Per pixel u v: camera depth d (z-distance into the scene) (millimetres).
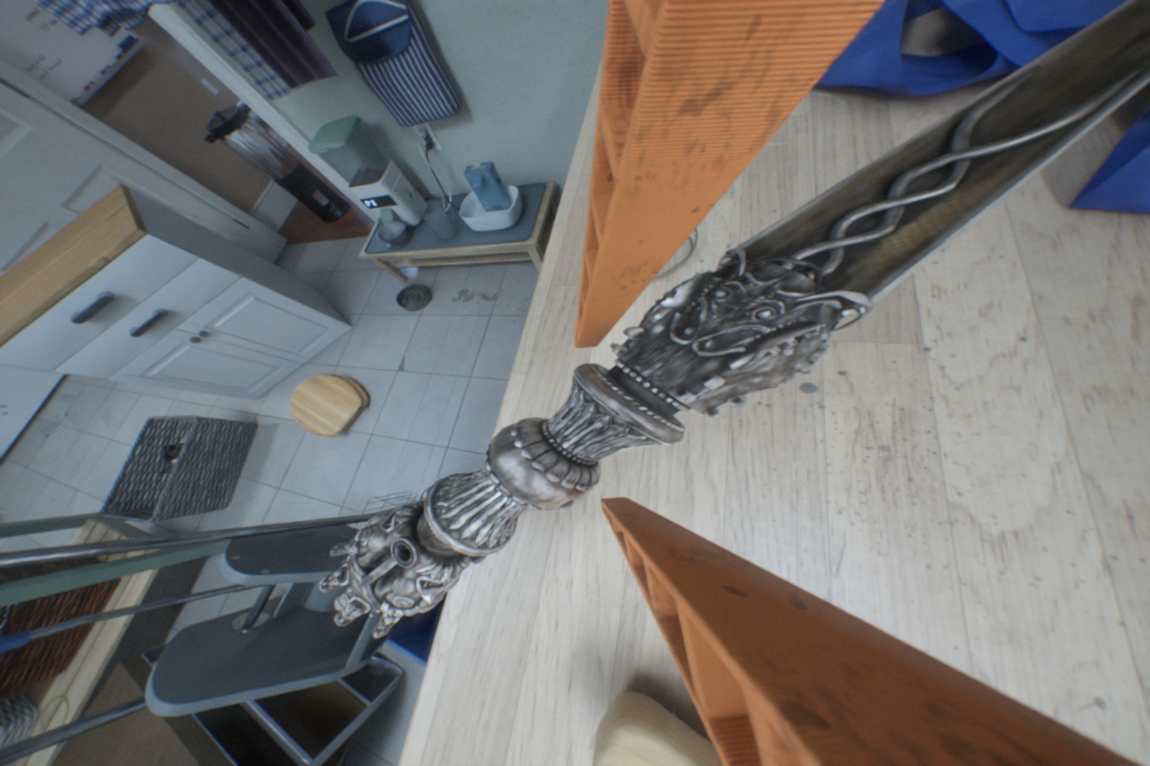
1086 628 109
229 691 438
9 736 1000
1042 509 122
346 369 1540
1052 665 108
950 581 122
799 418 157
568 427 73
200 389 1429
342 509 1255
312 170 2470
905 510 133
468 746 147
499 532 87
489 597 168
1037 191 163
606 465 175
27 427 2269
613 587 153
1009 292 150
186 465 1300
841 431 150
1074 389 132
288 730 863
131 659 793
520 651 155
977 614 117
